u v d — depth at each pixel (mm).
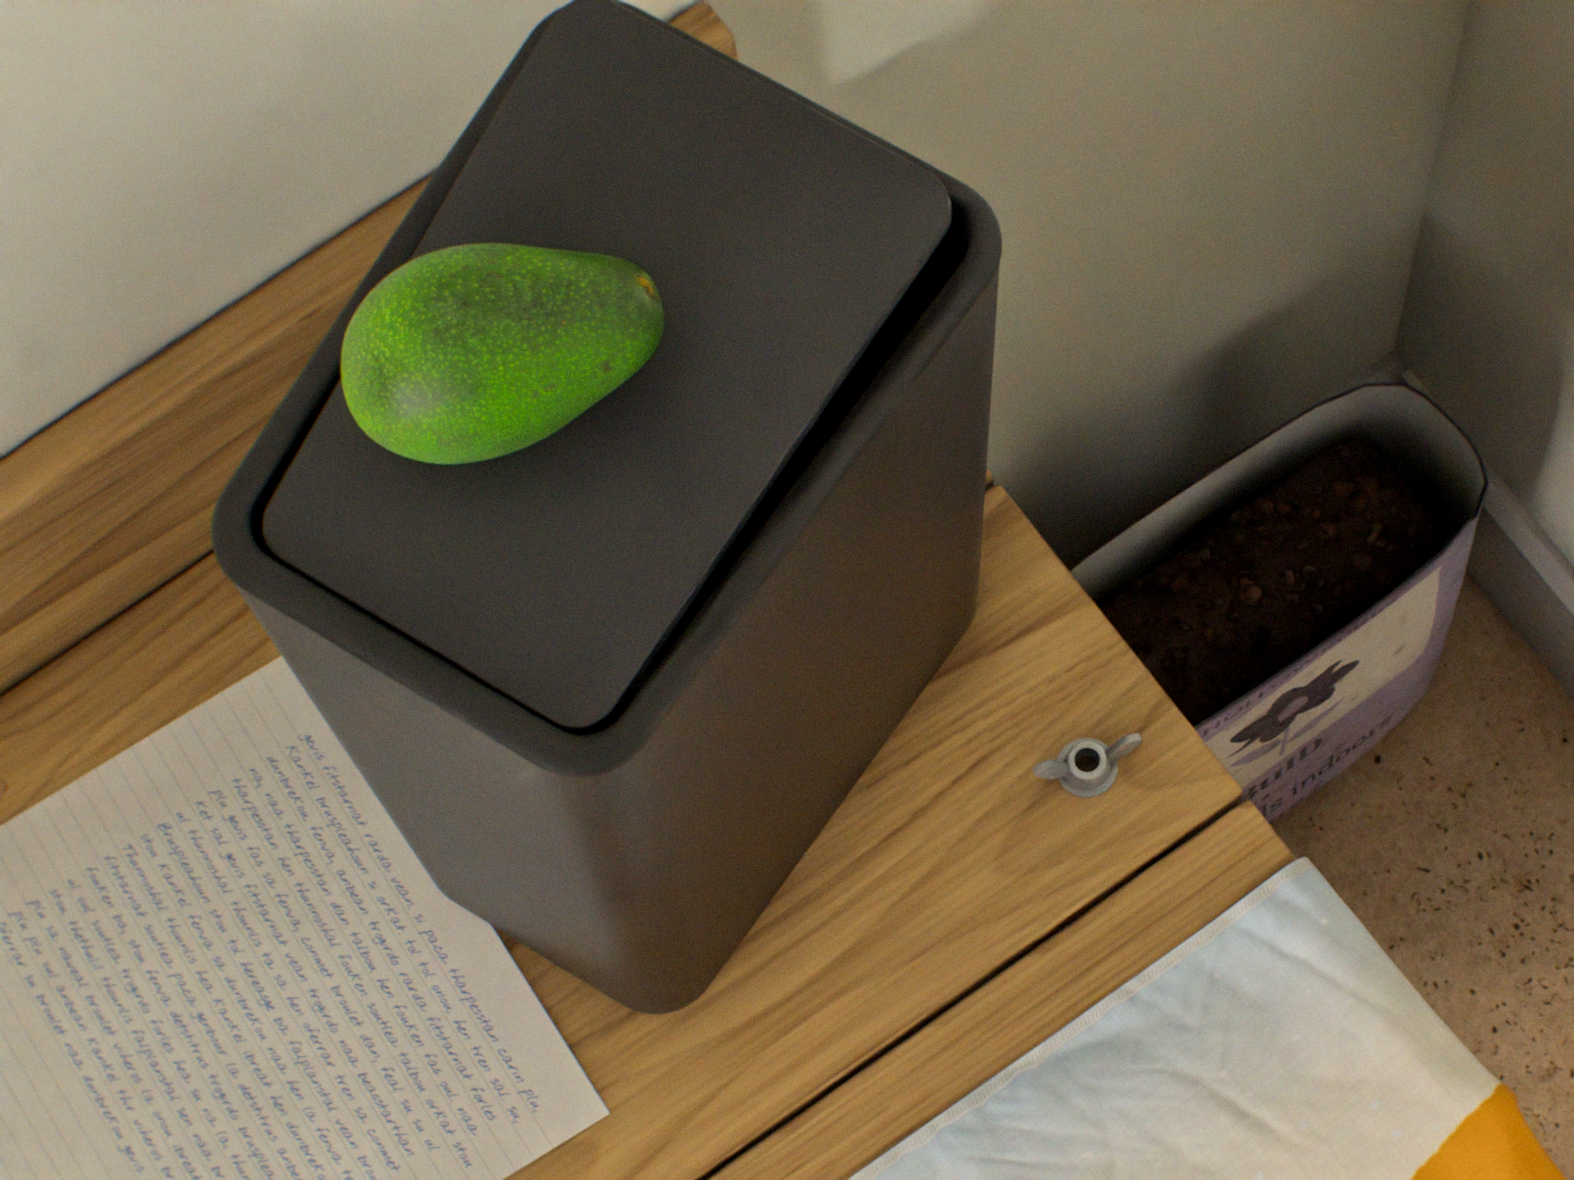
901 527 1138
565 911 1195
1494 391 2095
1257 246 1893
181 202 1185
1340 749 2163
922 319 1039
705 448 1017
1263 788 2105
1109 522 2130
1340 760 2180
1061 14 1501
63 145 1111
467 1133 1296
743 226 1026
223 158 1179
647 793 1046
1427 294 2092
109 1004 1309
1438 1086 1295
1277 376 2100
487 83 1250
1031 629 1350
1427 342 2141
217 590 1355
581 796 1024
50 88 1081
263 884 1322
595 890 1133
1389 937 2222
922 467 1113
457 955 1314
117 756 1336
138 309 1225
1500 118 1842
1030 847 1326
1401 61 1797
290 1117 1297
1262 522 1954
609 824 1055
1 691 1345
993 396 1832
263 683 1344
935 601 1259
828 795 1296
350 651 1011
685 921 1203
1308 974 1309
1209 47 1629
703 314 1023
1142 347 1911
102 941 1316
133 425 1246
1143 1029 1306
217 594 1355
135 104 1119
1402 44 1778
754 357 1020
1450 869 2234
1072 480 2022
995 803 1331
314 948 1315
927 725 1339
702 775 1095
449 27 1202
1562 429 2039
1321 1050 1302
